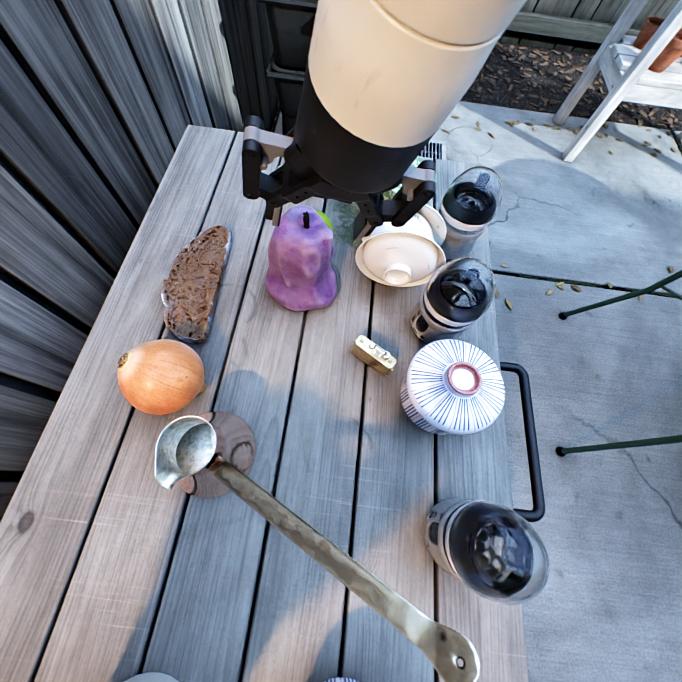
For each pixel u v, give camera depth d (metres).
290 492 0.348
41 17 0.397
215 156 0.543
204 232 0.460
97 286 0.548
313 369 0.405
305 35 0.780
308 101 0.165
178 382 0.323
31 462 0.345
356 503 0.349
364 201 0.246
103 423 0.364
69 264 0.486
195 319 0.407
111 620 0.297
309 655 0.296
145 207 0.649
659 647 0.767
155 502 0.337
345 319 0.435
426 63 0.121
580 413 0.984
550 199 1.344
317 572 0.321
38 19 0.393
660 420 0.991
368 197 0.237
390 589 0.196
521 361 1.042
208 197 0.506
